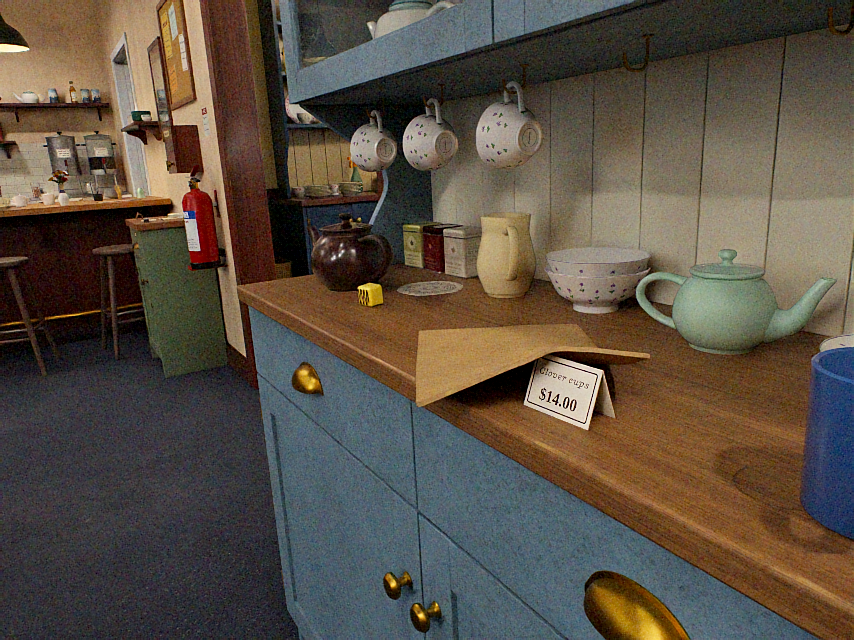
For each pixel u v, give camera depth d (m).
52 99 5.722
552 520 0.521
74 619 1.570
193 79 3.112
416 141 0.977
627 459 0.463
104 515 2.044
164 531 1.935
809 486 0.376
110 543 1.887
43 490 2.230
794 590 0.329
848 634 0.308
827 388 0.352
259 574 1.706
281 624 1.515
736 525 0.376
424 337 0.791
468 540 0.649
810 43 0.684
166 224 3.220
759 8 0.551
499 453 0.571
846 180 0.678
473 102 1.210
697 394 0.576
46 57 5.740
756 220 0.771
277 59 3.404
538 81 1.022
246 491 2.148
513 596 0.595
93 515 2.048
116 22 4.904
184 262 3.315
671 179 0.864
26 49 4.096
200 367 3.468
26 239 3.976
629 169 0.922
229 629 1.508
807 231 0.722
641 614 0.432
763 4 0.536
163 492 2.171
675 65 0.828
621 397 0.579
